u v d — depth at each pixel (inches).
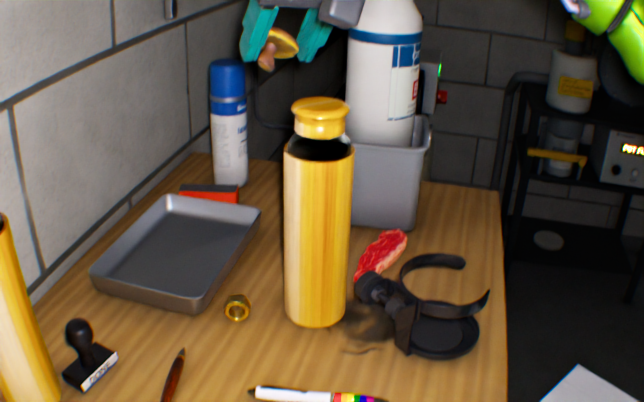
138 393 20.19
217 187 33.63
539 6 80.66
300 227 22.15
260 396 20.27
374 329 24.32
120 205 31.93
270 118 58.32
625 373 66.40
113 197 31.04
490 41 85.22
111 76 28.96
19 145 22.25
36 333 17.74
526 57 84.82
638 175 71.72
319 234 22.11
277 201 34.52
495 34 84.52
